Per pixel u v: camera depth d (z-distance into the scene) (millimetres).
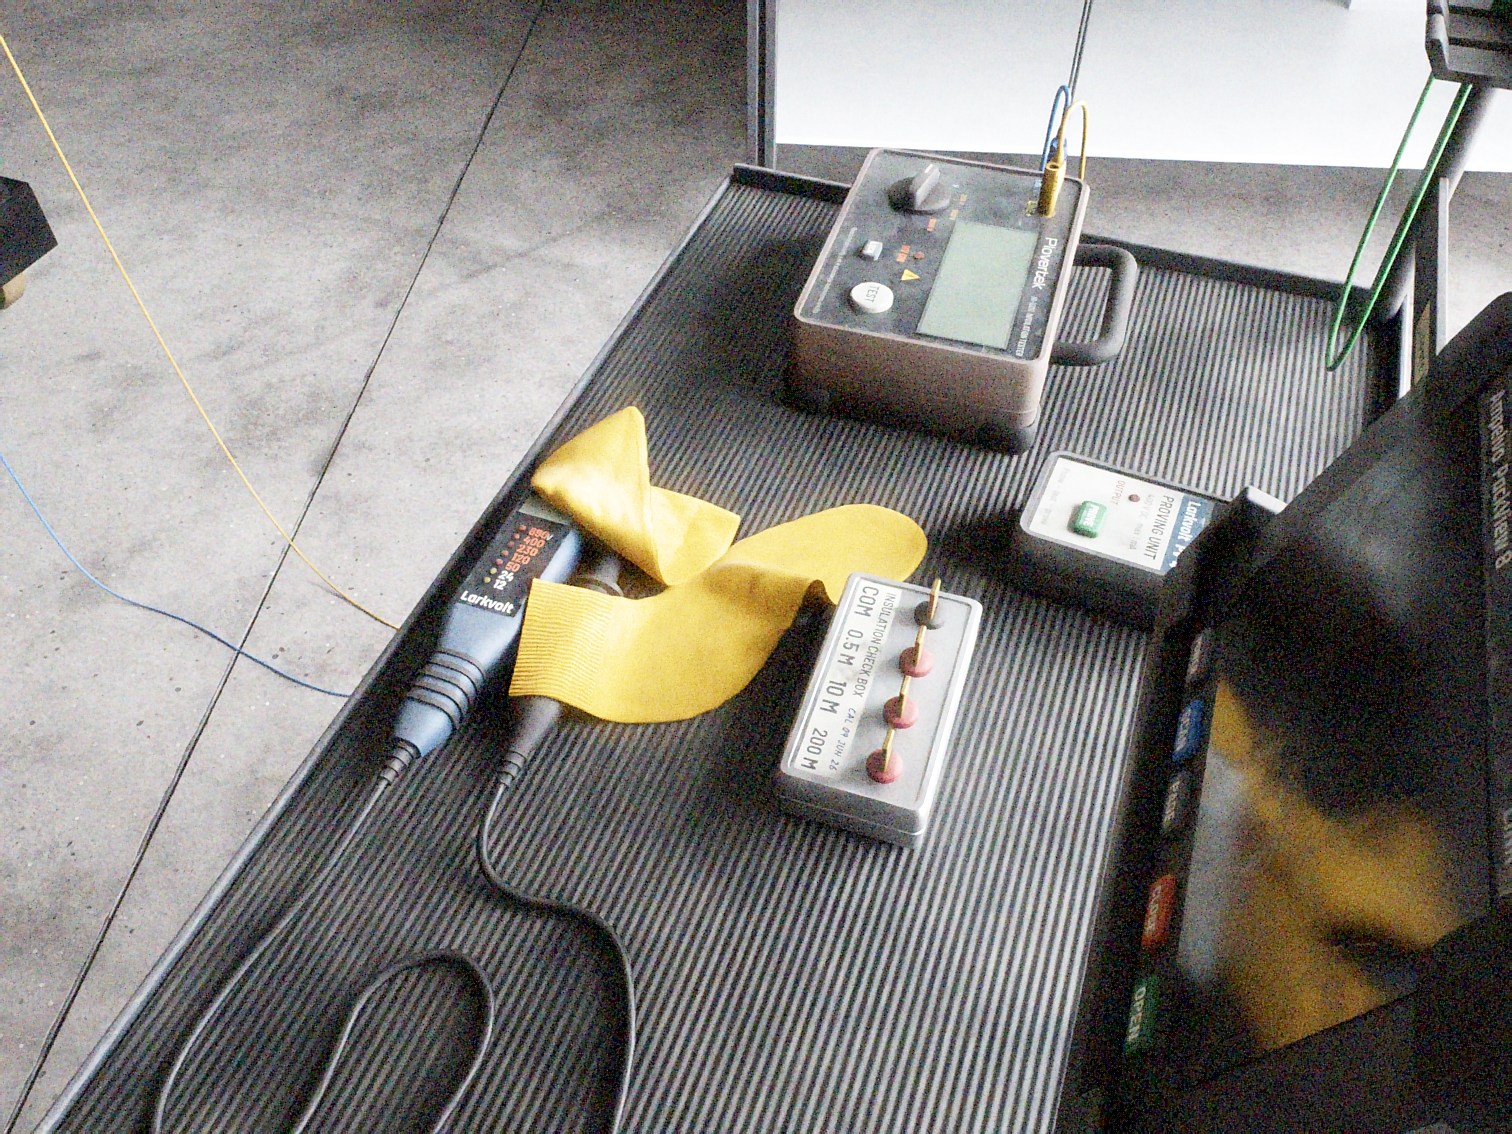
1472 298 2304
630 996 541
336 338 2227
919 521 740
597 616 666
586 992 548
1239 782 398
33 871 1528
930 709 609
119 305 2290
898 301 775
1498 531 331
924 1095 519
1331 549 417
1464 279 2343
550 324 2255
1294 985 317
